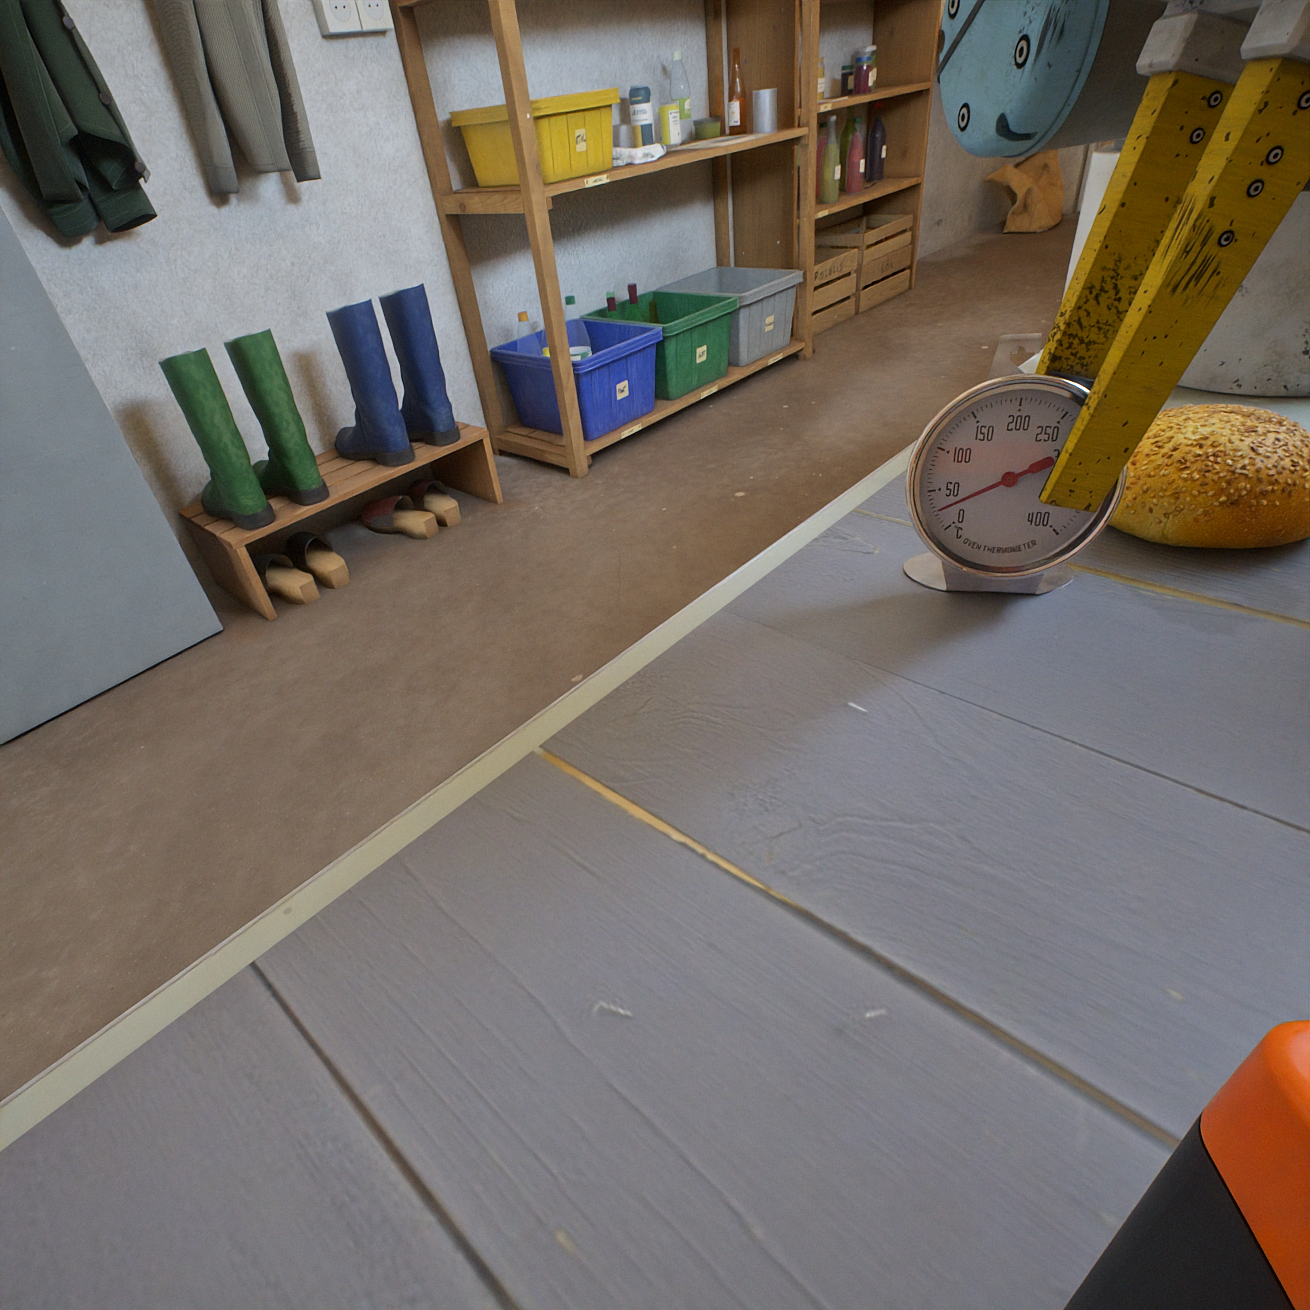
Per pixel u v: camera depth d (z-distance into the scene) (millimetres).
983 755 203
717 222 2826
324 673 1599
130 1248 134
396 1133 144
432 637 1659
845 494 336
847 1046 147
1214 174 180
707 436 2385
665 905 178
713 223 2838
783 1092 142
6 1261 135
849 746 211
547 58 2148
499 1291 123
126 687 1645
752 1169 133
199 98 1542
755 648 251
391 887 191
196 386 1516
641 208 2571
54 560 1485
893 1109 138
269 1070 157
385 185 1951
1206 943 155
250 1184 140
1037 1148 130
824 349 2955
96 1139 150
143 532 1586
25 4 1286
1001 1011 149
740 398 2624
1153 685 216
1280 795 182
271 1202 138
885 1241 123
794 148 2613
